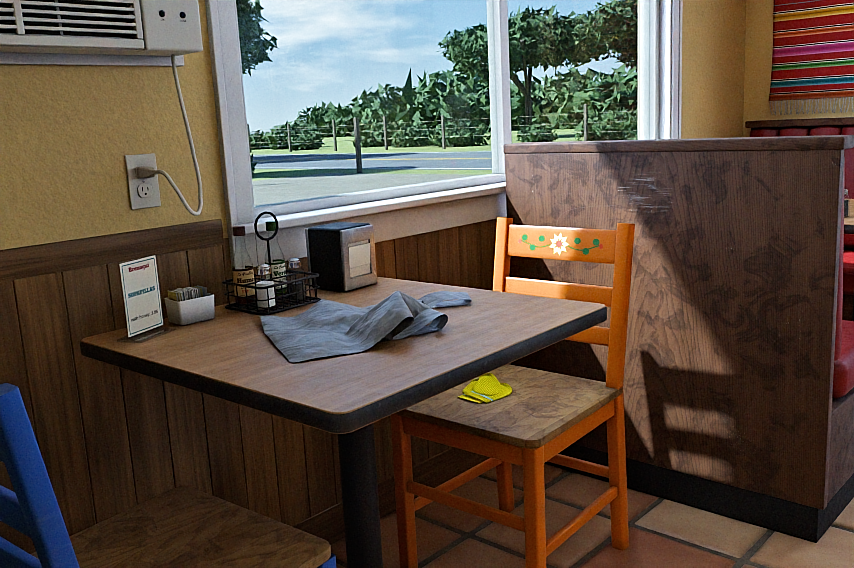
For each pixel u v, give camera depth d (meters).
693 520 2.294
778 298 2.090
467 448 1.888
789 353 2.096
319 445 2.202
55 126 1.612
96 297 1.704
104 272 1.712
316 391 1.222
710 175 2.153
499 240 2.269
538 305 1.694
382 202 2.284
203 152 1.860
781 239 2.059
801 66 3.857
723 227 2.154
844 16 3.698
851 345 2.285
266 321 1.617
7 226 1.564
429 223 2.427
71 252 1.653
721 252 2.170
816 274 2.017
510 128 2.770
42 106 1.590
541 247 2.190
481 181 2.682
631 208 2.326
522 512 2.392
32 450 0.956
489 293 1.833
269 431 2.072
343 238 1.897
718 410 2.255
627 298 2.040
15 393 0.935
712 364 2.243
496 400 2.007
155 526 1.455
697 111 3.703
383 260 2.314
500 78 2.714
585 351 2.517
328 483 2.239
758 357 2.153
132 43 1.576
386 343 1.465
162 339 1.576
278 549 1.354
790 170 2.015
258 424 2.045
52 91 1.601
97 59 1.640
